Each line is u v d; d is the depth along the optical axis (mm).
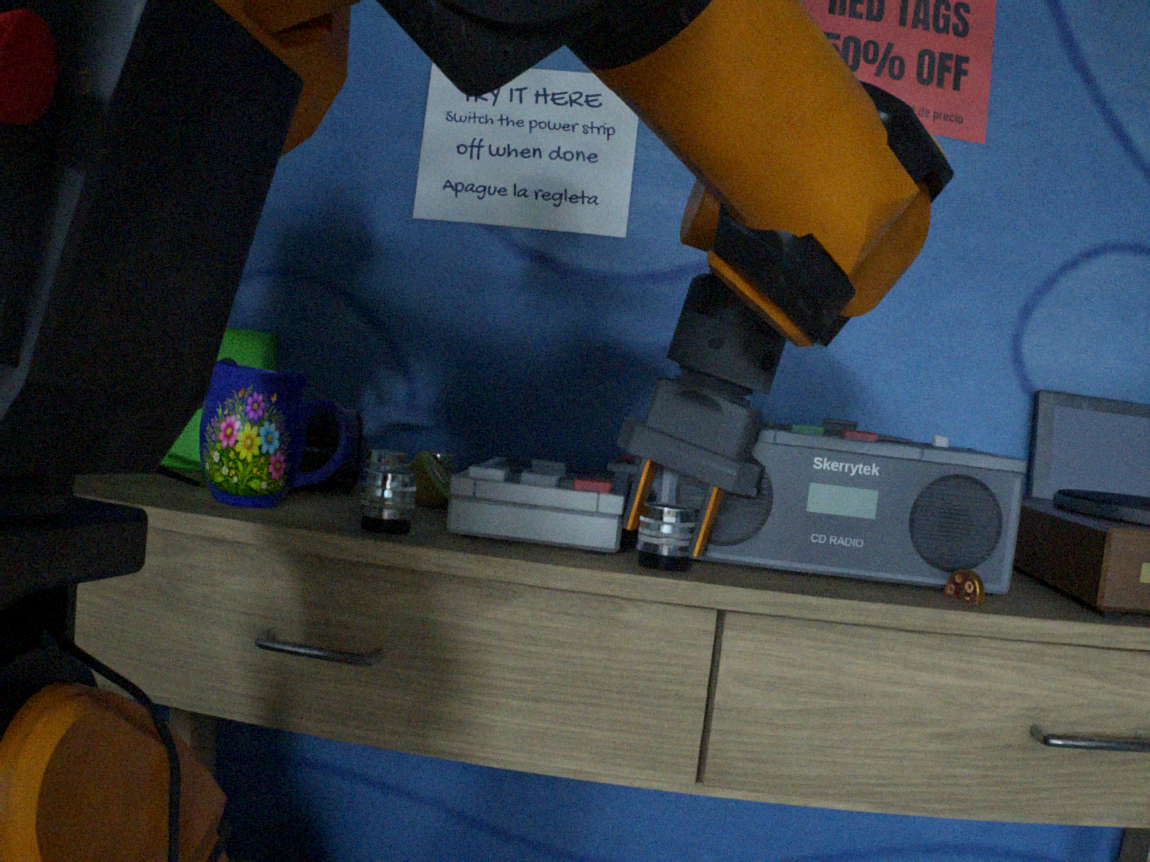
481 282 1412
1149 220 1329
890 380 1369
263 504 908
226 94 372
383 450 1097
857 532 869
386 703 855
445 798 1439
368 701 857
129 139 322
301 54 407
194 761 490
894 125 472
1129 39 1322
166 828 446
